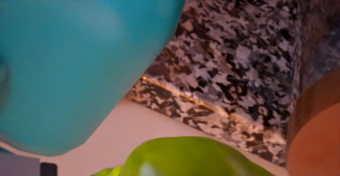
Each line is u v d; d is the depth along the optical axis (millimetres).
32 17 156
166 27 164
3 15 157
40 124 185
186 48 291
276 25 329
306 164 222
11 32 160
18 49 164
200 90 279
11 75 172
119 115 279
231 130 284
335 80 207
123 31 158
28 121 184
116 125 275
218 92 283
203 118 282
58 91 173
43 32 158
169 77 276
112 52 162
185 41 293
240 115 280
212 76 287
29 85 173
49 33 158
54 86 172
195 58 290
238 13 322
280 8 332
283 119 290
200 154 58
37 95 176
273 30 326
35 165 68
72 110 180
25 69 169
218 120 281
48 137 190
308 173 225
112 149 267
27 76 171
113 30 158
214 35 304
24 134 189
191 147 58
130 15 156
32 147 197
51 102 177
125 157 267
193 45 294
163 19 162
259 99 291
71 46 160
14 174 65
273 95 296
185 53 289
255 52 309
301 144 215
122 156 267
